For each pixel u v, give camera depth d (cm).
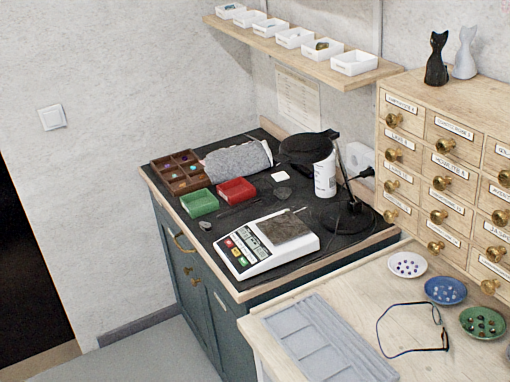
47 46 186.3
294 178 196.9
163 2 198.2
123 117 210.4
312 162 144.2
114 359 247.8
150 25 199.7
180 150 228.6
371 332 133.6
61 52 189.3
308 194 187.3
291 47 160.5
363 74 138.9
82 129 204.9
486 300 138.8
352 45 160.6
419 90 117.5
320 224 172.4
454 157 110.1
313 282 148.4
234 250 159.6
